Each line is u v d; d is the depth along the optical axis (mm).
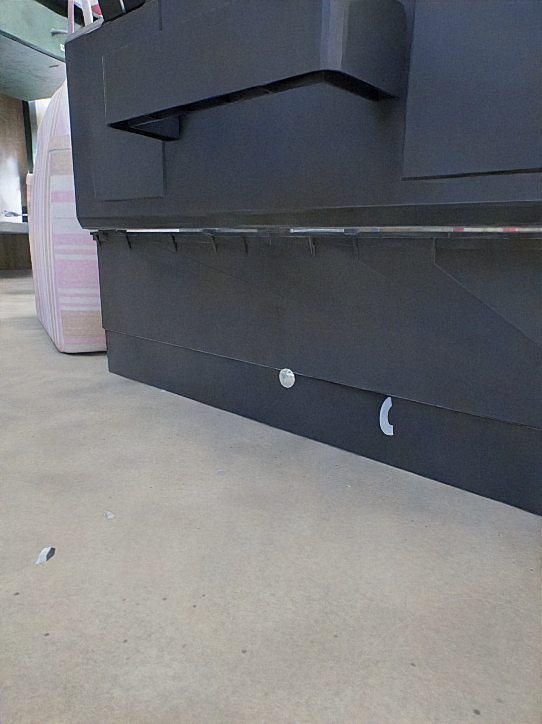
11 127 2102
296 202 289
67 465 296
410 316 275
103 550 215
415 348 277
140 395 435
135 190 386
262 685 151
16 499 256
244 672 156
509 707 146
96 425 362
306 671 157
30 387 451
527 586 199
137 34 353
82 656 160
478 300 250
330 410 327
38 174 680
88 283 547
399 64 232
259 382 366
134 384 468
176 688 149
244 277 354
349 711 143
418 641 170
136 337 462
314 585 196
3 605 182
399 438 297
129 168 386
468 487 274
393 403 295
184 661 159
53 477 281
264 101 292
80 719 139
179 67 255
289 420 354
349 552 218
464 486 276
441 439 279
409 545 224
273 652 164
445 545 225
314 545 223
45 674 153
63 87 551
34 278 824
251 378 371
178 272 401
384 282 282
